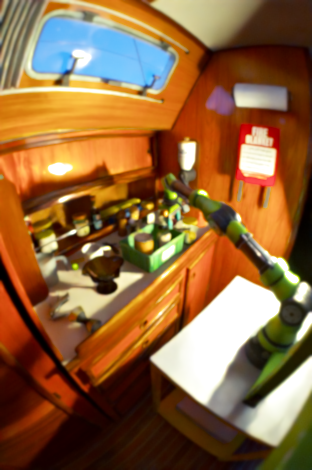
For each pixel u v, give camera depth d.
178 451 0.643
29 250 0.352
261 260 0.446
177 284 0.777
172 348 0.548
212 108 0.845
